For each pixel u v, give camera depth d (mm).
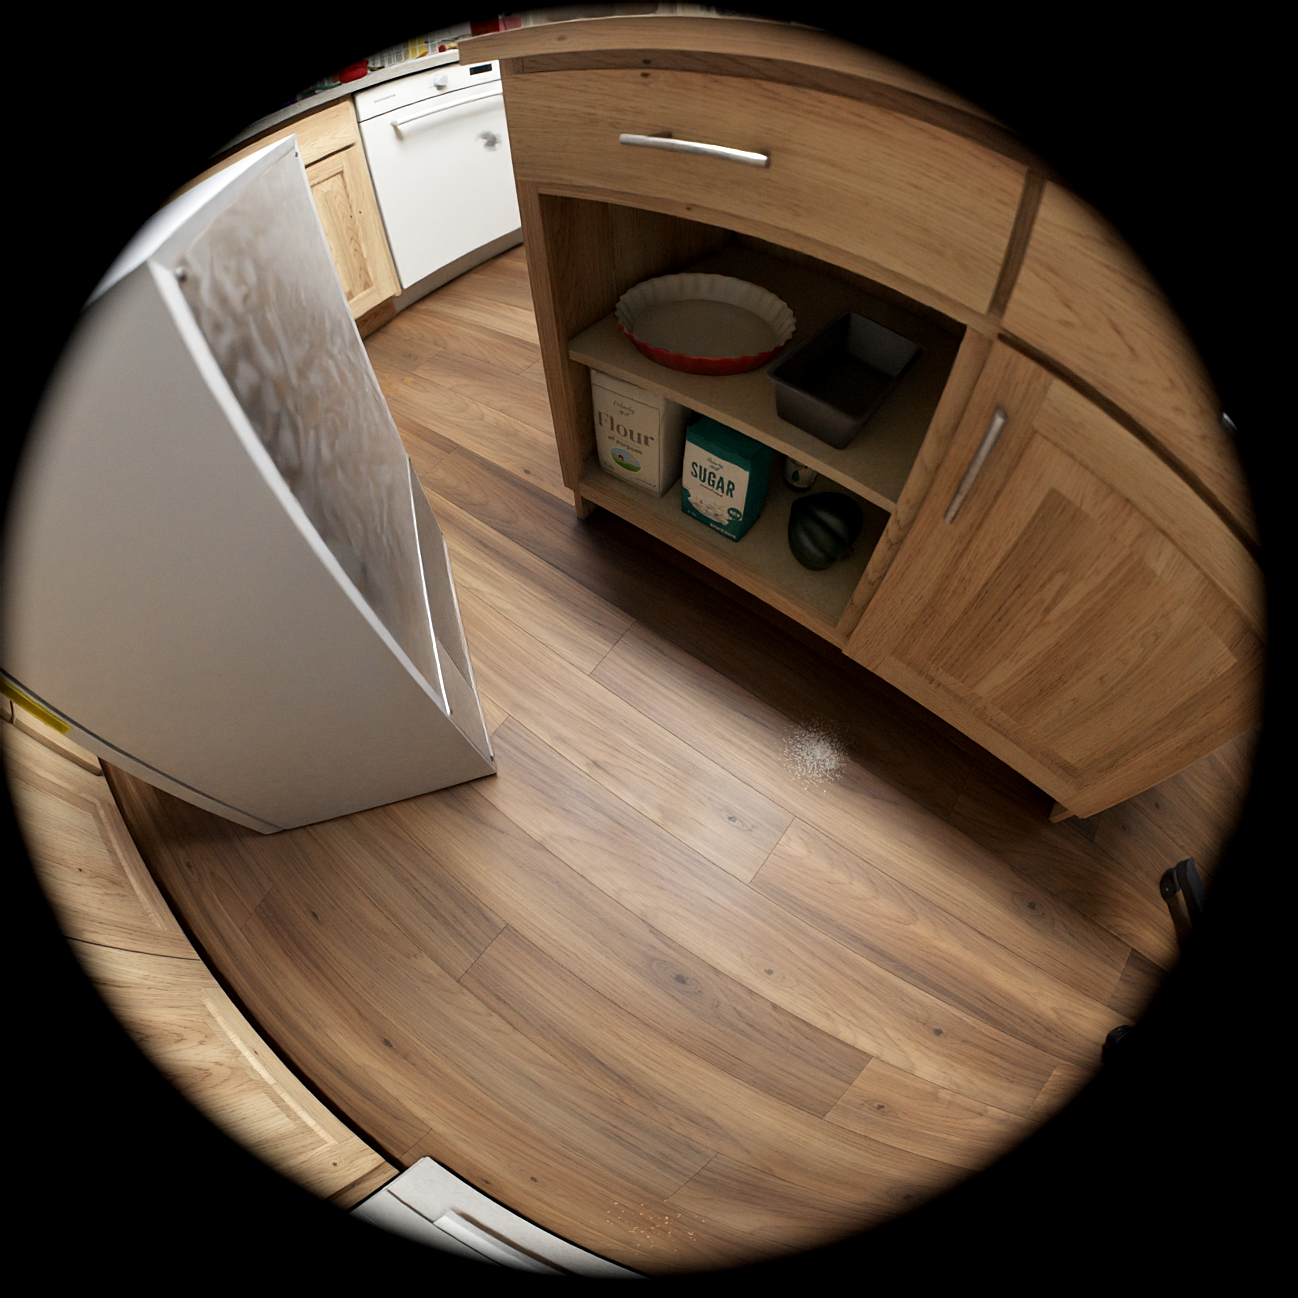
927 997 696
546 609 1038
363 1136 593
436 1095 649
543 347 755
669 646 996
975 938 731
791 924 777
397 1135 602
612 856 840
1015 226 265
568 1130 627
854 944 753
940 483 502
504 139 1282
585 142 408
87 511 241
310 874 820
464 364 1399
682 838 849
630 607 1033
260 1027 675
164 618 357
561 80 344
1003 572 521
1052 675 560
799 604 861
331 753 653
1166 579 357
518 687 971
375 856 839
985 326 359
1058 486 402
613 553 1088
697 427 784
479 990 742
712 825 856
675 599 1038
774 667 972
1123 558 388
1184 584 342
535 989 744
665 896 809
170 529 296
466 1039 702
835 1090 637
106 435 212
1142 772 520
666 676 972
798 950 757
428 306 1586
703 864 829
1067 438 360
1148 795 795
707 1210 537
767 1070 667
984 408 405
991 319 350
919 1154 544
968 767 870
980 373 398
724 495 834
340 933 776
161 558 310
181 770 558
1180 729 435
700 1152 601
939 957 725
